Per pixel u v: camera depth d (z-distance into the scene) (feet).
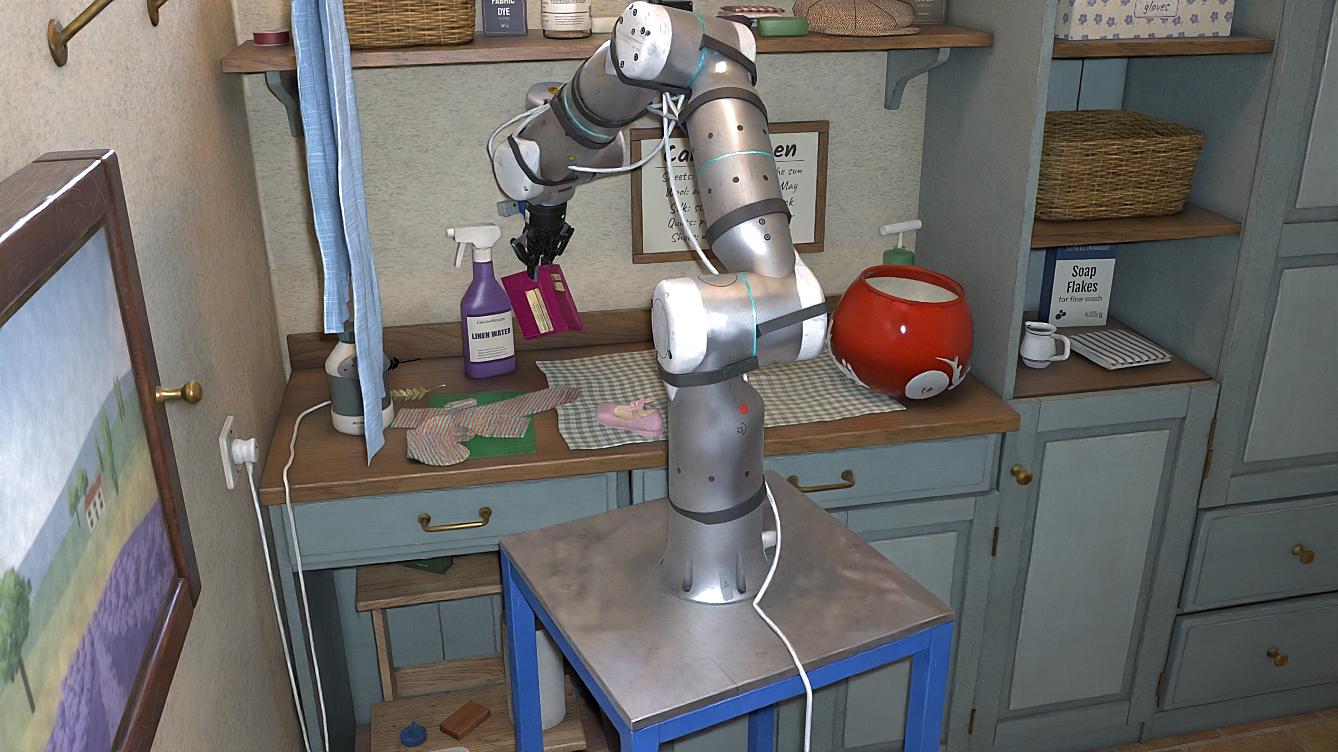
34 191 2.623
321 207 3.965
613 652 4.535
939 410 6.498
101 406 2.885
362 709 8.262
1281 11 6.067
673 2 6.476
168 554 3.396
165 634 3.213
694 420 4.582
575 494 6.183
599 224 7.301
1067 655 7.468
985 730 7.563
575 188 7.180
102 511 2.820
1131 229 6.414
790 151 7.333
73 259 2.759
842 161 7.463
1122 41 6.006
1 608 2.161
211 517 4.879
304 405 6.640
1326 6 6.056
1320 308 6.798
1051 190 6.477
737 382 4.577
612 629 4.680
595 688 4.481
